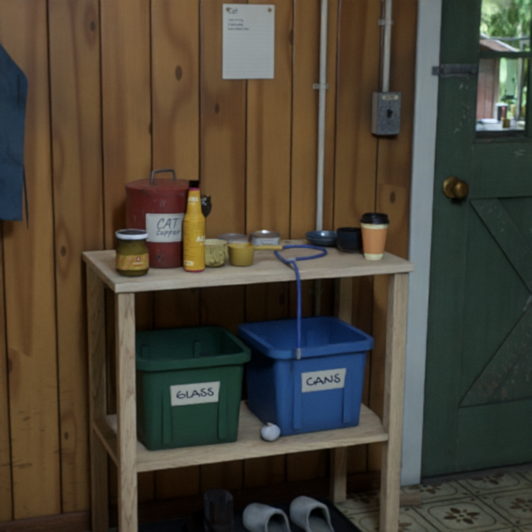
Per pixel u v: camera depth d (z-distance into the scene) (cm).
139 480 322.6
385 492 304.4
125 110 299.0
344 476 338.7
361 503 339.6
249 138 312.5
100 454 310.2
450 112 332.7
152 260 280.8
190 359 280.2
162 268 281.3
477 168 339.8
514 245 350.7
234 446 290.0
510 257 351.1
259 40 307.4
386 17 317.2
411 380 345.3
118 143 300.2
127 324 268.3
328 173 323.0
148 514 324.6
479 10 329.4
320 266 285.8
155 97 301.1
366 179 327.6
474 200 342.4
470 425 358.5
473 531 321.5
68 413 311.1
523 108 766.0
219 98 307.2
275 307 326.1
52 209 297.9
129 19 294.4
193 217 274.5
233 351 297.4
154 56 298.7
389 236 334.1
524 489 351.2
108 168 300.7
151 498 325.1
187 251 276.5
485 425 360.5
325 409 299.7
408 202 333.9
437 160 334.5
